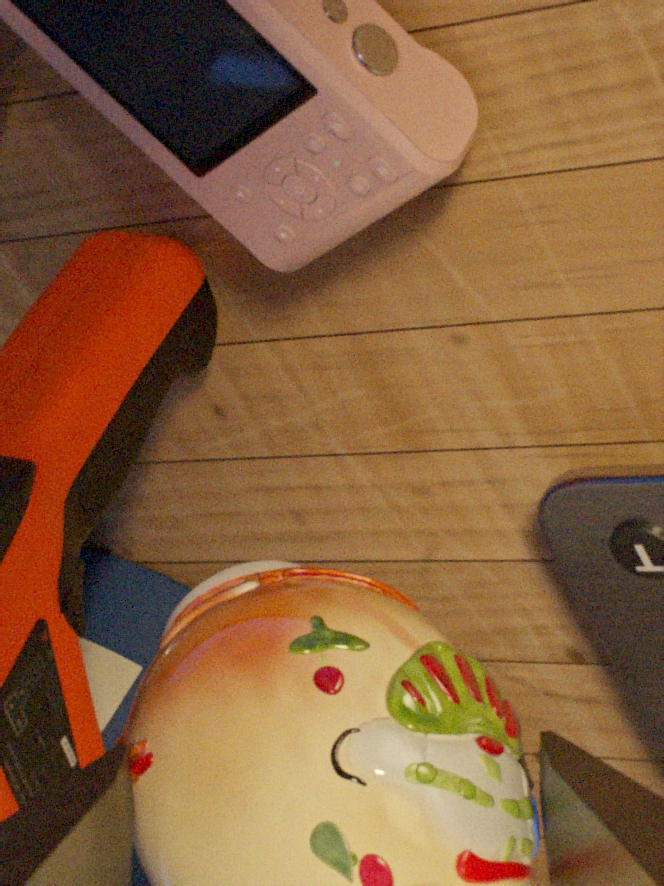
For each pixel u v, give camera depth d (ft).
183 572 2.210
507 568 1.979
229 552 2.151
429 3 1.564
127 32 1.564
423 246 1.738
